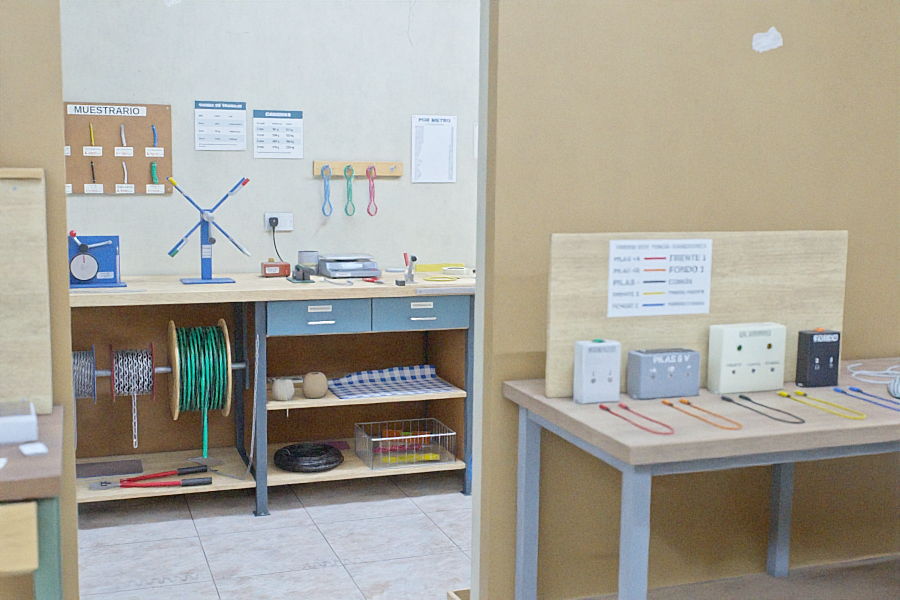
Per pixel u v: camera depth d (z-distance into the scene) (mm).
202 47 4363
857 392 2430
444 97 4739
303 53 4504
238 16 4395
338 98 4579
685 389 2354
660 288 2386
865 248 2818
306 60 4512
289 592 3369
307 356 4646
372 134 4649
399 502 4275
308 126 4551
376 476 4625
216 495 4333
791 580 2744
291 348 4618
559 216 2505
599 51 2486
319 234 4626
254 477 4208
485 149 2493
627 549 2020
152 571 3526
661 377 2329
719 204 2649
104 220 4319
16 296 2031
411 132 4708
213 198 4454
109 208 4320
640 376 2313
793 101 2684
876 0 2730
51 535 1714
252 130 4473
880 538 2962
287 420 4652
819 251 2520
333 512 4143
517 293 2494
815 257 2518
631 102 2531
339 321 4090
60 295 2152
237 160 4468
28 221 2022
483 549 2588
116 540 3807
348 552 3721
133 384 3965
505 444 2533
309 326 4053
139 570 3533
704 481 2739
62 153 2120
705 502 2748
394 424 4823
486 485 2556
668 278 2389
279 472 4218
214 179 4446
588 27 2469
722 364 2379
